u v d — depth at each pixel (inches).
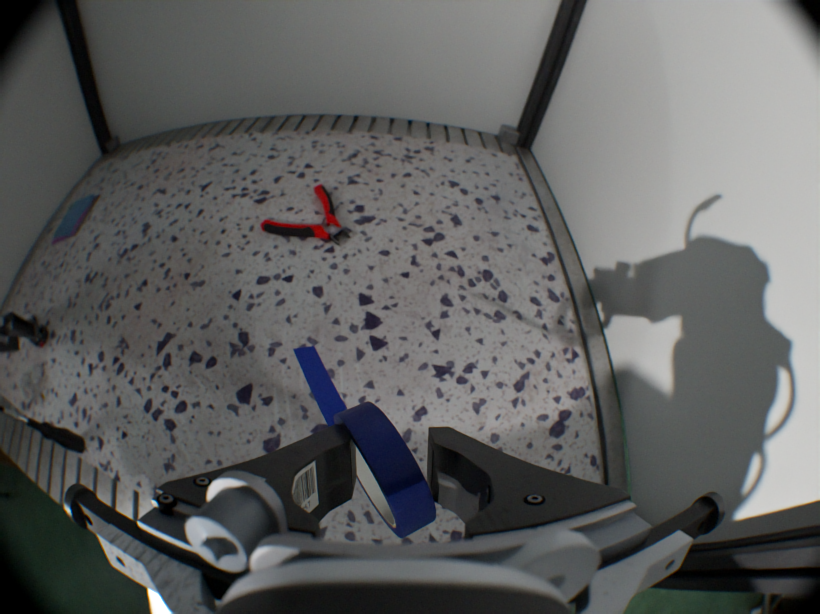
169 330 12.08
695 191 9.01
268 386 11.81
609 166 15.29
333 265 15.51
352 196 18.53
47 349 8.93
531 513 2.23
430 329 14.40
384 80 22.31
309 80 21.64
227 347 12.32
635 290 13.55
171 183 17.68
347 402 12.07
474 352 14.10
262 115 24.01
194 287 13.56
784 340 4.65
